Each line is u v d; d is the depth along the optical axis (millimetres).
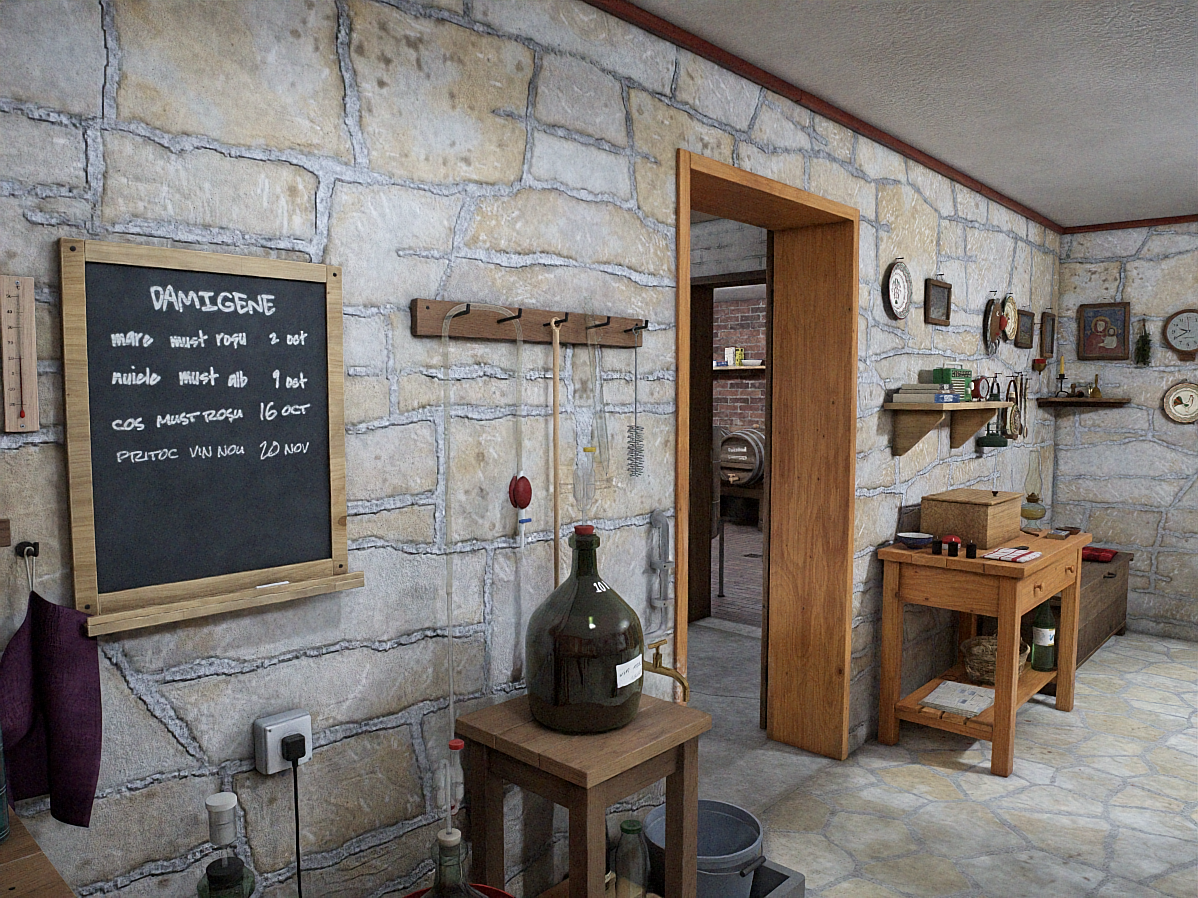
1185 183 3763
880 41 2281
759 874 2135
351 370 1592
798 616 3219
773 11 2106
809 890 2303
